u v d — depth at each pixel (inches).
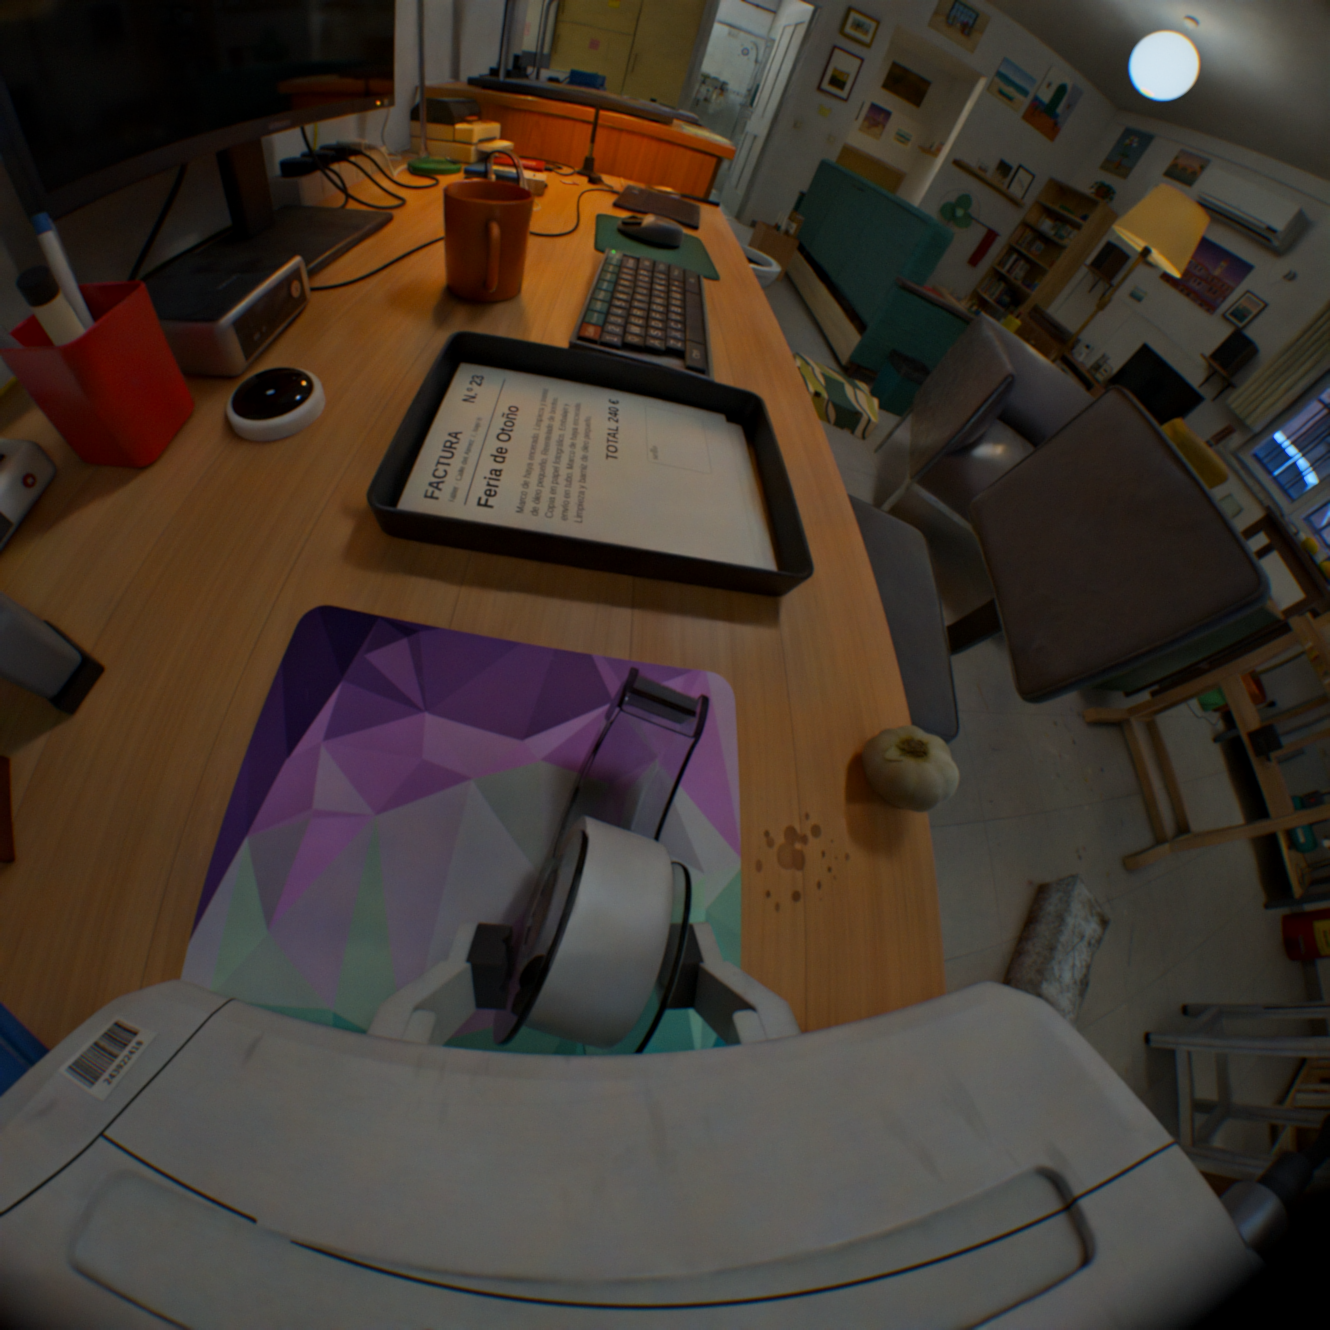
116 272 12.15
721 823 6.99
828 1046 2.23
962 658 48.90
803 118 115.84
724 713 8.17
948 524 64.60
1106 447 17.82
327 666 7.15
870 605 10.72
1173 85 35.57
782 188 137.16
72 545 7.07
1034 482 22.48
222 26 7.58
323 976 4.57
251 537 8.31
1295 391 43.64
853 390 71.00
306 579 8.11
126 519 7.77
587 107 30.48
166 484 8.49
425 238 18.28
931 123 175.91
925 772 6.77
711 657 8.99
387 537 9.03
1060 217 110.92
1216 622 10.48
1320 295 35.42
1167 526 13.59
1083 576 17.60
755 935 6.10
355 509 9.25
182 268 10.50
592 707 7.77
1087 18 48.29
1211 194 53.72
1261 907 30.60
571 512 10.00
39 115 4.56
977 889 32.38
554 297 16.58
